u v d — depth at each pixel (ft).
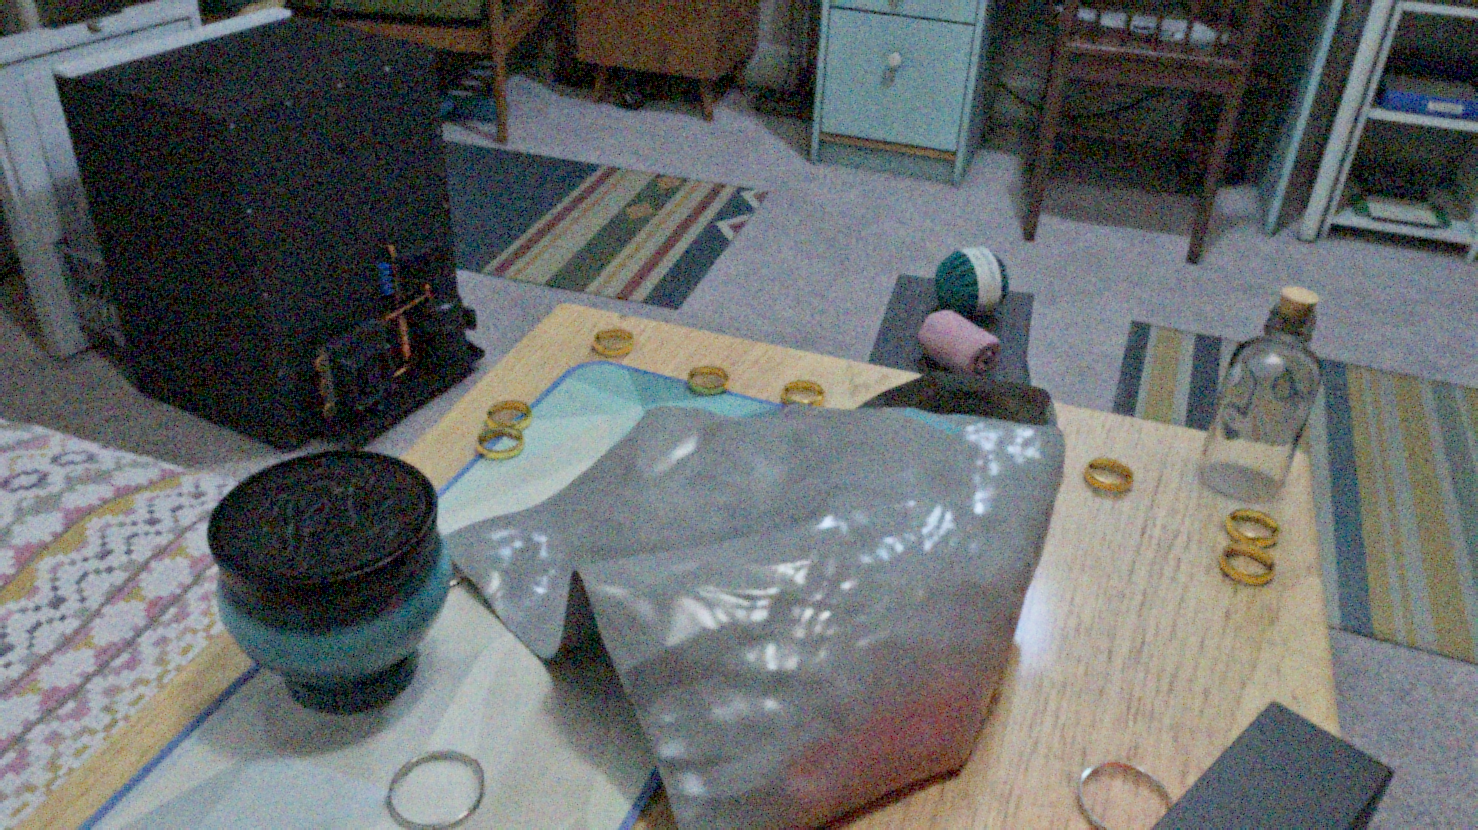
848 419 1.689
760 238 9.060
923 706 1.316
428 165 6.751
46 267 6.850
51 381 6.978
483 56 12.692
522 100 11.538
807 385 2.072
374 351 6.421
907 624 1.344
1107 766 1.382
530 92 11.750
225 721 1.389
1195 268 8.915
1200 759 1.406
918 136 9.983
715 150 10.602
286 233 5.964
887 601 1.354
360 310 6.601
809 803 1.253
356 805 1.297
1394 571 5.967
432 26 10.179
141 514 2.848
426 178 6.768
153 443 6.494
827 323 7.957
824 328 7.897
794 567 1.356
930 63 9.645
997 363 4.435
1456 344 8.059
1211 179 8.662
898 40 9.636
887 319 4.857
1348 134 8.941
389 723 1.396
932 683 1.326
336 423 6.480
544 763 1.356
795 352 2.182
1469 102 8.707
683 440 1.732
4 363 7.125
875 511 1.445
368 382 6.444
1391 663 5.427
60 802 1.292
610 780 1.339
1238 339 7.996
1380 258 9.202
